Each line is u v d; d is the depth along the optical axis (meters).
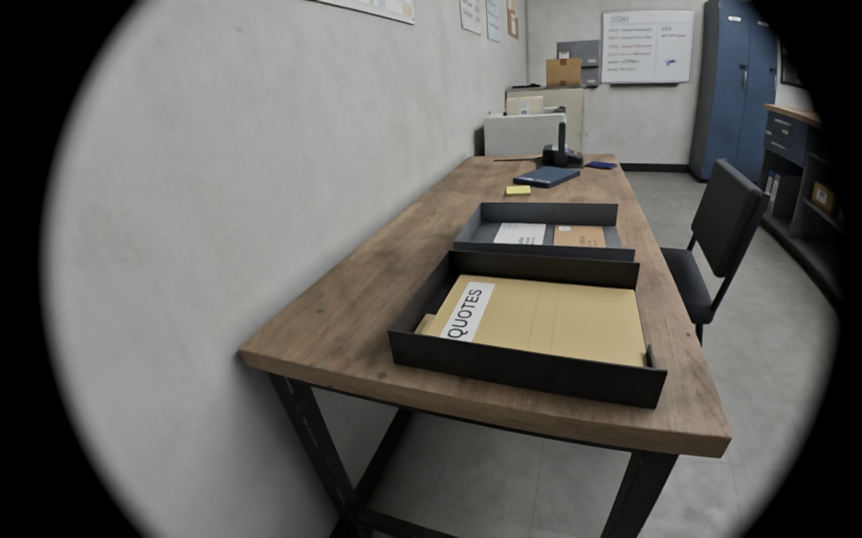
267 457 0.653
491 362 0.435
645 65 3.500
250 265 0.600
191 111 0.469
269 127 0.614
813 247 1.894
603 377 0.388
